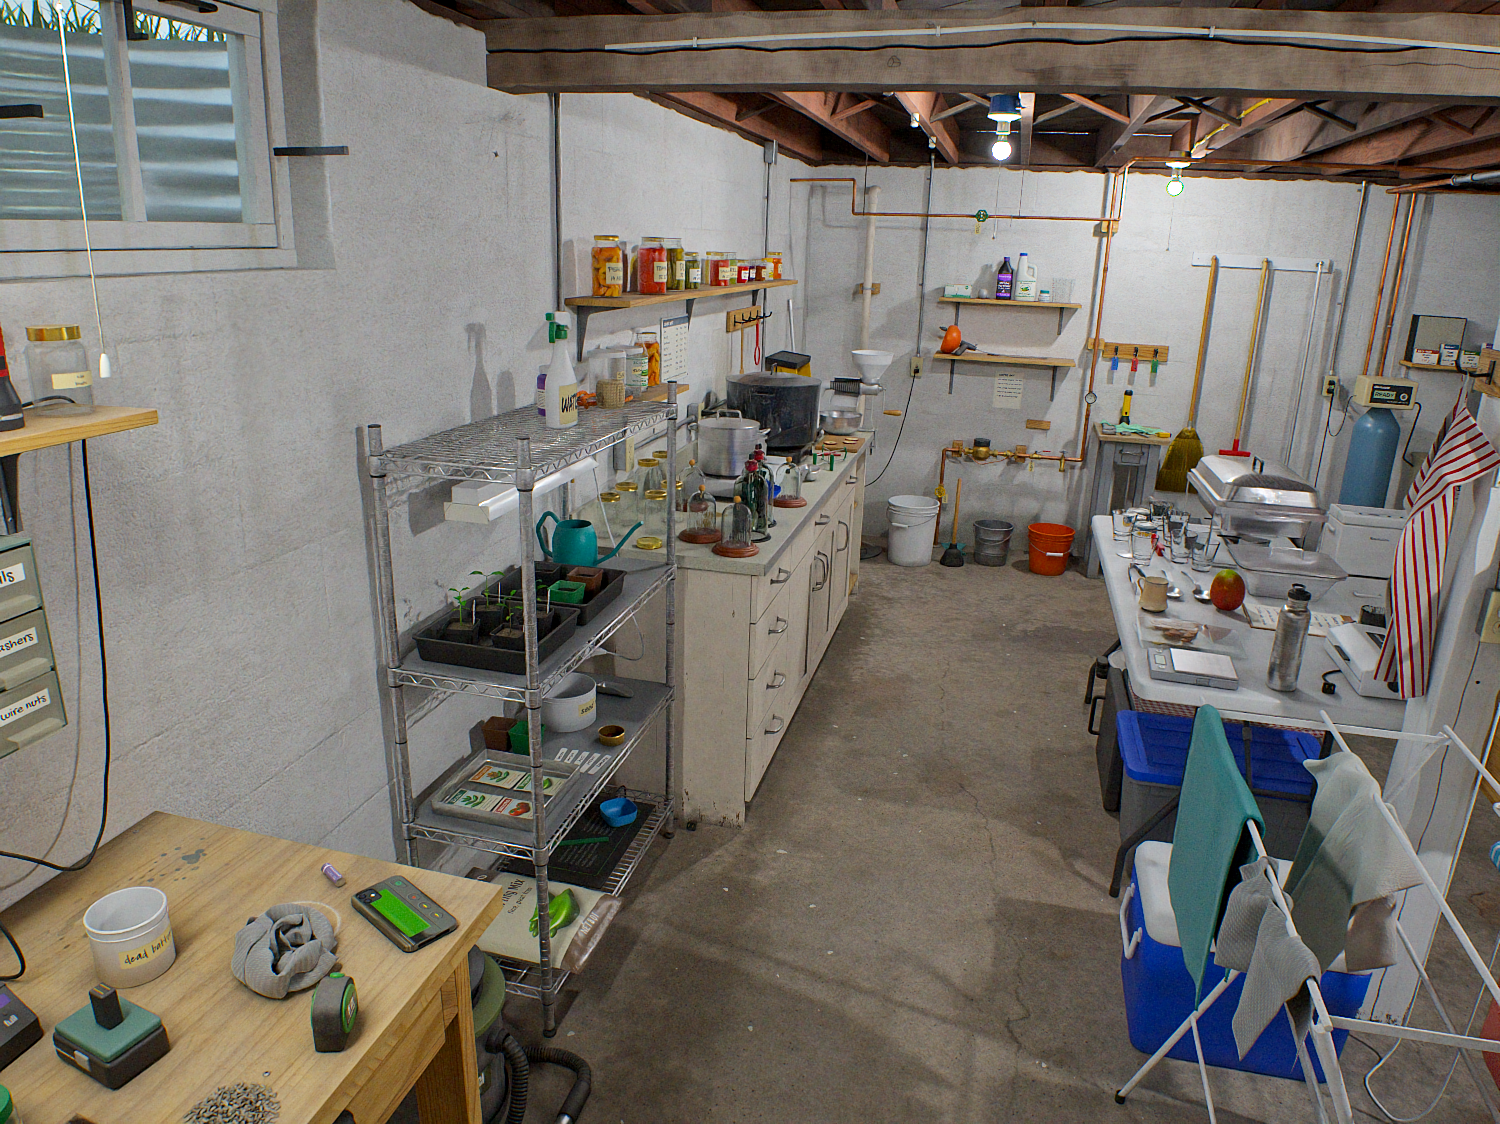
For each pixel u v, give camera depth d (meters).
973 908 2.833
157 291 1.466
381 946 1.286
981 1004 2.465
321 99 1.768
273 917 1.278
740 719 3.070
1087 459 5.995
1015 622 5.042
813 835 3.169
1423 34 1.815
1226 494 3.399
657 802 3.237
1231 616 2.992
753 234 4.750
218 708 1.685
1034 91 2.105
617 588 2.561
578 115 2.787
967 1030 2.379
